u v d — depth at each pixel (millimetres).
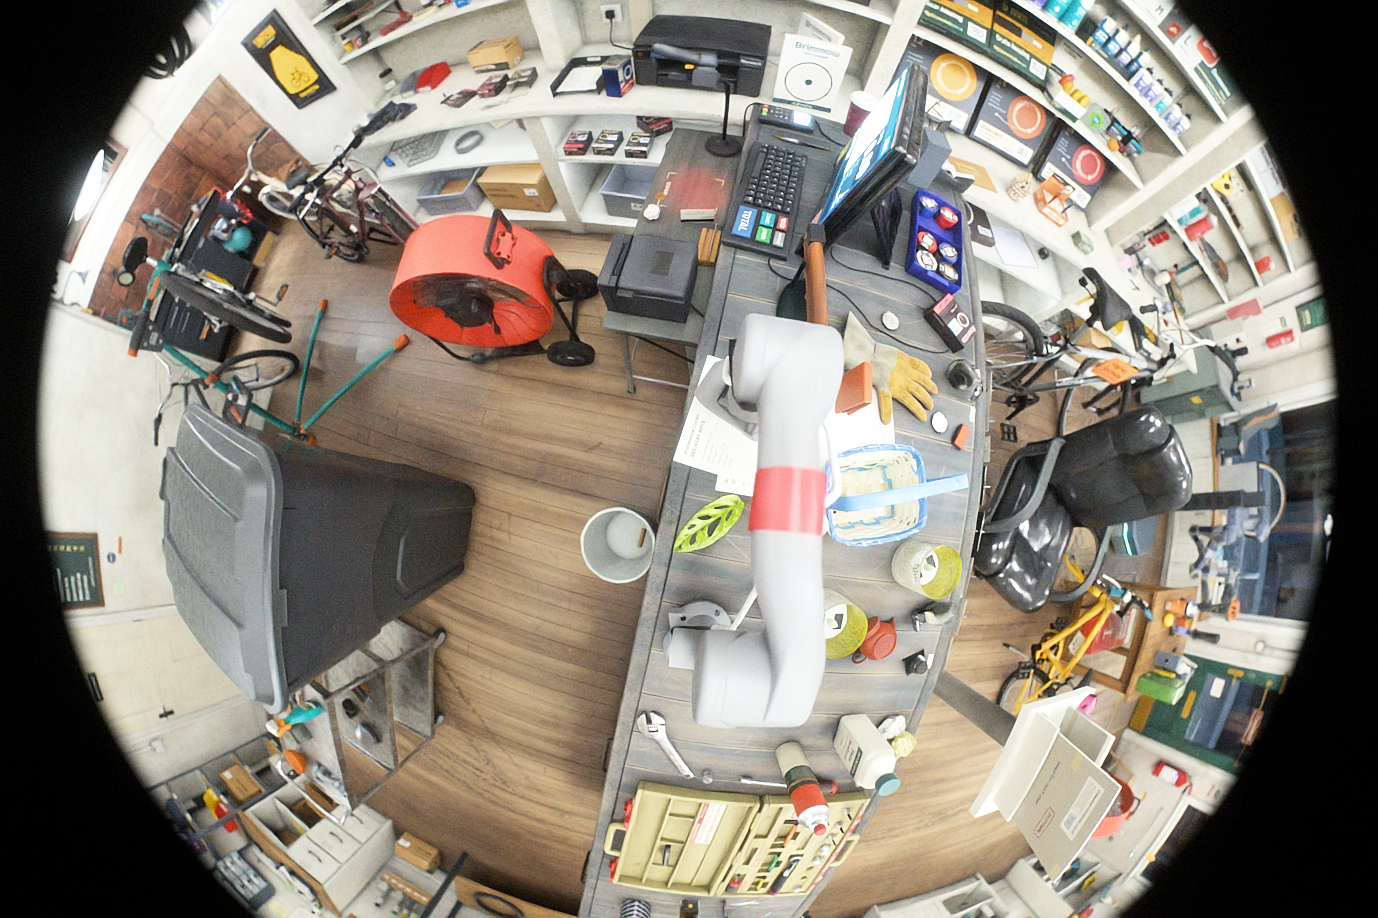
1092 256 837
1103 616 821
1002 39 448
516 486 1517
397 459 1532
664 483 762
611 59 772
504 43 834
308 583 501
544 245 1139
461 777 1254
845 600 543
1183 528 1210
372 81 875
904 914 819
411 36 759
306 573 498
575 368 1596
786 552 176
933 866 1059
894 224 710
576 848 1187
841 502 443
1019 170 891
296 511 475
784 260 709
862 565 624
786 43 659
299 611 461
